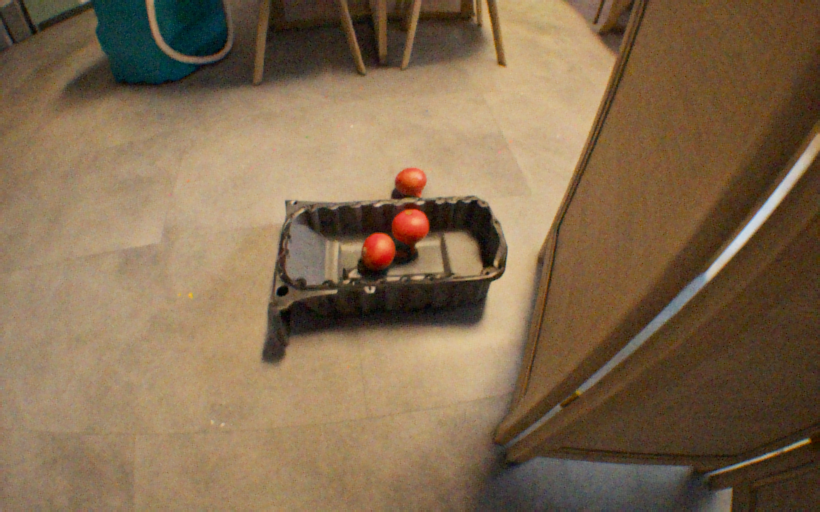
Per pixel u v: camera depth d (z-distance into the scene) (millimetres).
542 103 1234
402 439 677
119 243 903
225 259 879
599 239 435
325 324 798
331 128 1134
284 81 1289
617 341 302
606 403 340
